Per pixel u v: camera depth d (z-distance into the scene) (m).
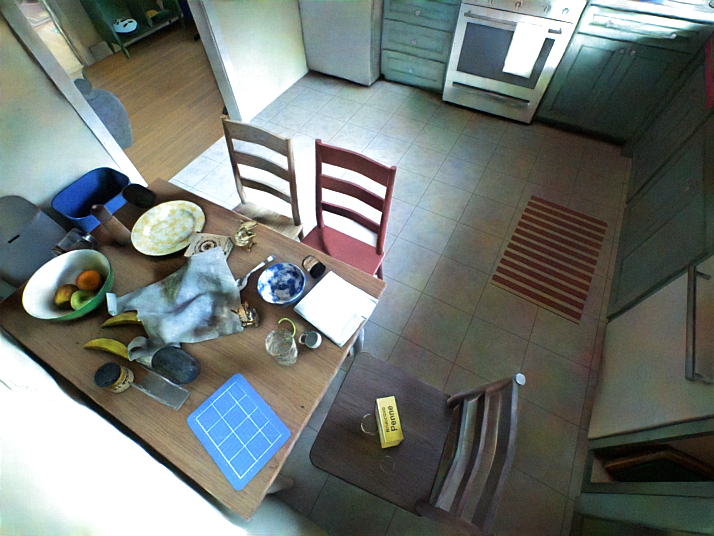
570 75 2.386
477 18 2.304
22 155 1.661
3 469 0.438
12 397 0.668
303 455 1.504
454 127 2.798
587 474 1.341
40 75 1.600
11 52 1.485
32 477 0.461
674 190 1.620
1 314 1.087
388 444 1.033
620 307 1.621
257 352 1.000
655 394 1.150
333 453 1.113
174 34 3.864
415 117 2.887
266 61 2.811
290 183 1.466
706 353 1.020
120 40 3.459
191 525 0.632
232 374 0.966
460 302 1.906
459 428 1.010
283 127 2.846
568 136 2.703
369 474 1.078
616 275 1.813
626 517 1.026
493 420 1.567
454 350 1.754
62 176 1.848
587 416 1.568
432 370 1.699
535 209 2.279
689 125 1.777
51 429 0.642
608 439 1.304
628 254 1.793
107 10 3.435
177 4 3.752
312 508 1.397
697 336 1.084
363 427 1.154
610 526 1.080
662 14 1.958
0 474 0.425
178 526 0.595
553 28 2.188
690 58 2.035
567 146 2.636
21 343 1.122
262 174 2.529
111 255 1.209
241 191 1.675
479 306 1.890
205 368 0.977
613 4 1.989
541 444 1.508
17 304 1.106
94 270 1.101
